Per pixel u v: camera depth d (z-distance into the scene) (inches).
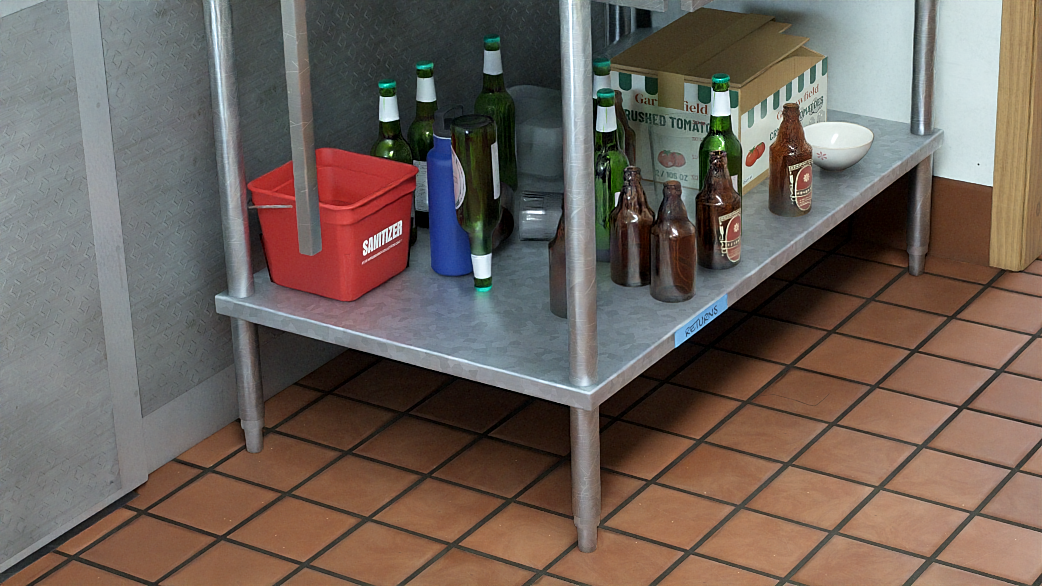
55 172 131.79
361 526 139.37
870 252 173.27
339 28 153.04
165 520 140.86
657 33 162.02
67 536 139.19
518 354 135.08
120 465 141.54
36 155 130.26
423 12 160.57
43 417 134.92
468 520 139.62
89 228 135.04
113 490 141.36
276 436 150.02
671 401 152.66
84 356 136.83
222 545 137.87
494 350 135.66
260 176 143.59
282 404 154.04
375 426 150.83
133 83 137.50
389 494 142.74
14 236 130.06
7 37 126.64
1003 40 163.34
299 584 133.66
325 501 142.22
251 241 149.71
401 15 158.50
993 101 165.92
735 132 153.55
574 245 127.87
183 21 140.11
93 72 132.86
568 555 135.61
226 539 138.59
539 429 149.75
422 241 150.41
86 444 138.49
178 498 143.12
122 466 141.71
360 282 142.20
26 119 129.06
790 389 153.67
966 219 170.00
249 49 145.78
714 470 144.15
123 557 136.98
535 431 149.52
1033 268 169.78
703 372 156.32
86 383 137.44
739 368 156.69
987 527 136.95
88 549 138.05
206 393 149.05
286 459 147.19
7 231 129.53
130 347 140.18
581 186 126.44
